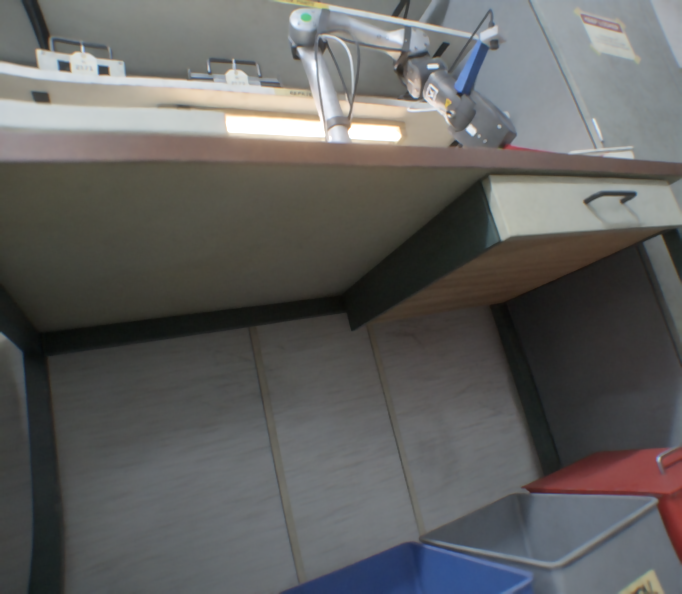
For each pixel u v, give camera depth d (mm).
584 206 696
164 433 898
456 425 1180
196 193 497
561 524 794
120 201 474
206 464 912
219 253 670
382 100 1060
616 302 1063
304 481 979
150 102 864
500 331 1291
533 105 1208
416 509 1055
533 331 1294
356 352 1128
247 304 969
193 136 447
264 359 1028
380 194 612
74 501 798
